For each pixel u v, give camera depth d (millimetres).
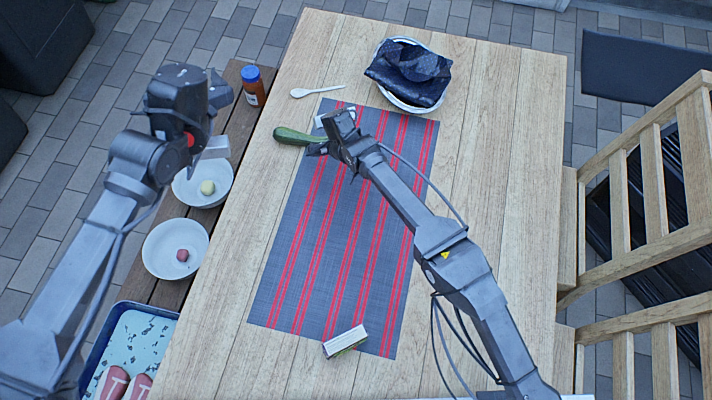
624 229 1154
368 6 2365
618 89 2142
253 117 1487
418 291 979
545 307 968
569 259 1302
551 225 1051
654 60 2230
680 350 1636
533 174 1110
